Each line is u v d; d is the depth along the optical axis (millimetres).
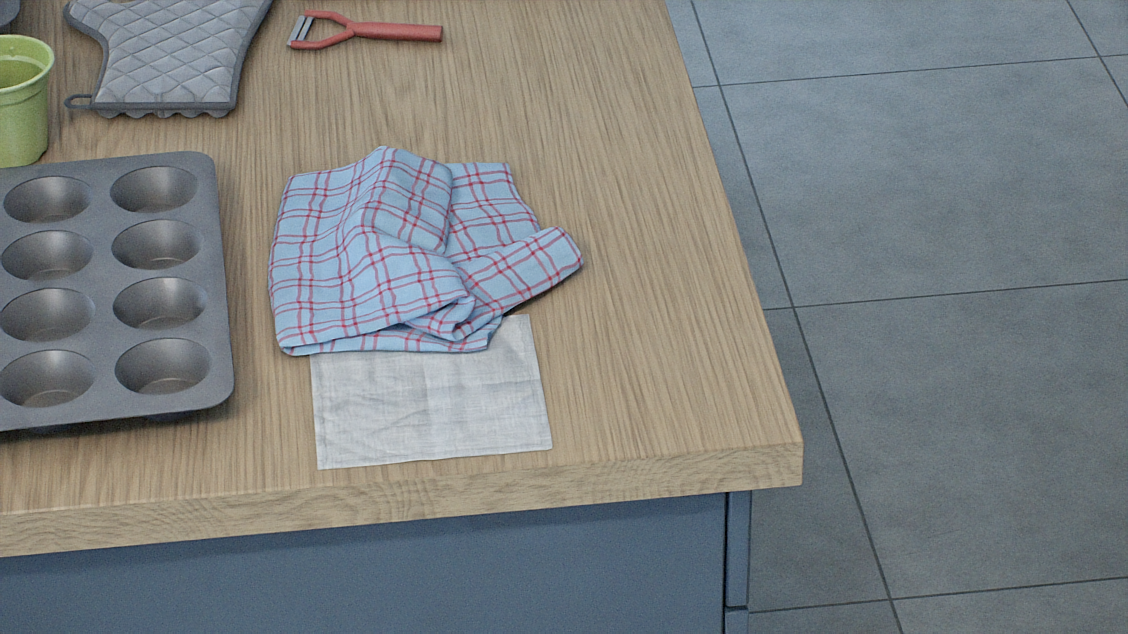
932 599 3088
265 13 2367
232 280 2045
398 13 2391
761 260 3671
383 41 2350
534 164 2177
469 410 1901
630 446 1867
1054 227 3728
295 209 2092
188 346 1929
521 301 1998
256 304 2018
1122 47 4143
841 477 3276
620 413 1899
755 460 1872
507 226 2083
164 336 1931
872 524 3201
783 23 4222
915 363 3468
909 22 4219
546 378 1935
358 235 2017
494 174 2142
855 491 3253
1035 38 4170
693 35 4195
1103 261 3656
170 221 2059
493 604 1959
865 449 3321
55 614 1913
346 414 1899
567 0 2407
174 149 2205
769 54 4141
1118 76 4069
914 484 3263
